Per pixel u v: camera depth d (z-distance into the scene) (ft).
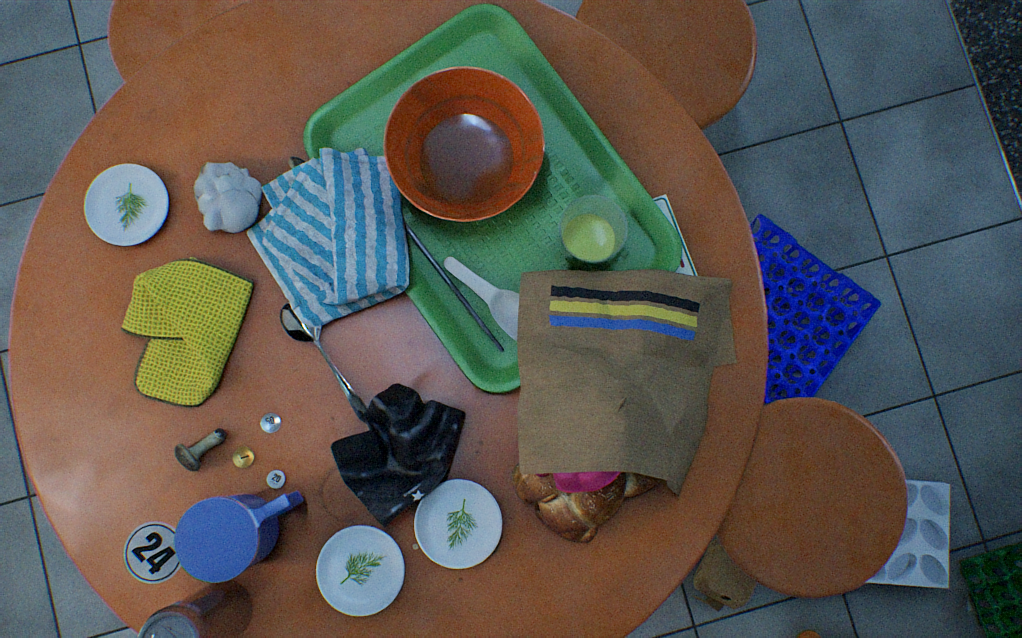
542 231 3.438
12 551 5.707
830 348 5.758
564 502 3.169
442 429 3.331
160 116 3.511
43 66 6.101
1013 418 5.828
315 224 3.335
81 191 3.473
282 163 3.489
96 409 3.371
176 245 3.449
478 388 3.385
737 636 5.656
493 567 3.305
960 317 5.908
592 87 3.530
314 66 3.538
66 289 3.427
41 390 3.379
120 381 3.384
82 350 3.398
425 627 3.278
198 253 3.445
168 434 3.361
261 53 3.544
